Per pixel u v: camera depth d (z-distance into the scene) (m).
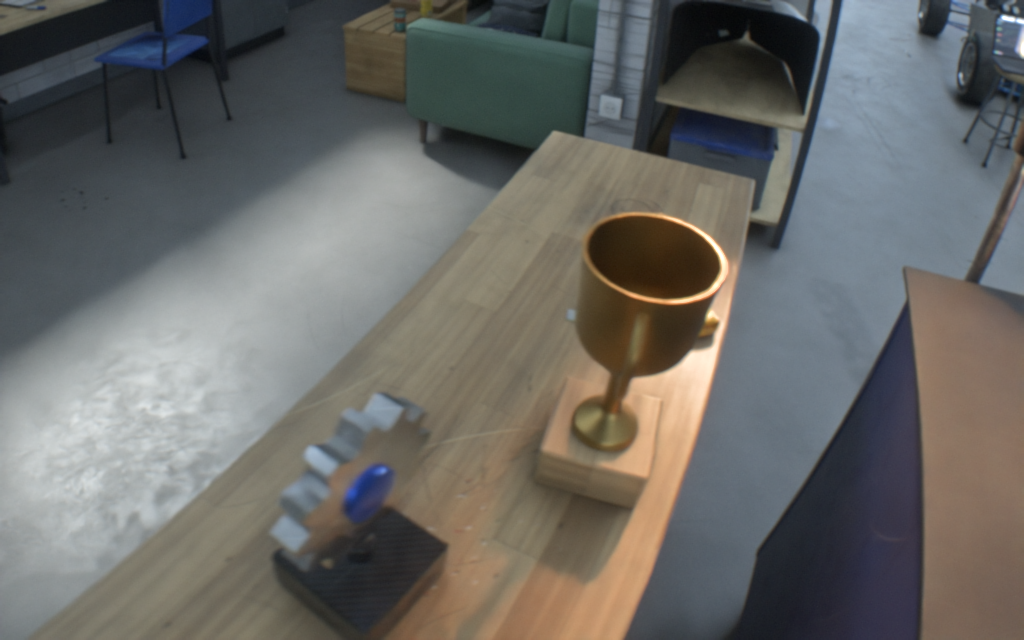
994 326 0.556
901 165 2.507
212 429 1.591
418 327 0.724
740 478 1.280
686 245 0.469
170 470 1.461
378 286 2.140
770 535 0.909
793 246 2.099
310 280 2.185
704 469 1.329
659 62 2.202
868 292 1.795
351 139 3.155
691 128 2.333
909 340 0.635
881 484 0.544
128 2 3.952
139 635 0.388
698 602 1.011
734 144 2.177
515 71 2.596
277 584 0.437
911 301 0.636
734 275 0.747
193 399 1.691
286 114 3.450
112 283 2.177
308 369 1.798
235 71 4.069
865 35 4.264
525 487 0.511
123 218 2.566
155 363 1.821
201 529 0.485
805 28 2.163
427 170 2.847
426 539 0.428
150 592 0.425
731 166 2.191
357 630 0.363
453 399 0.619
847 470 0.680
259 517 0.498
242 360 1.837
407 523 0.443
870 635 0.387
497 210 0.941
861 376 1.479
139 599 0.418
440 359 0.674
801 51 2.198
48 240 2.416
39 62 3.599
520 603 0.407
